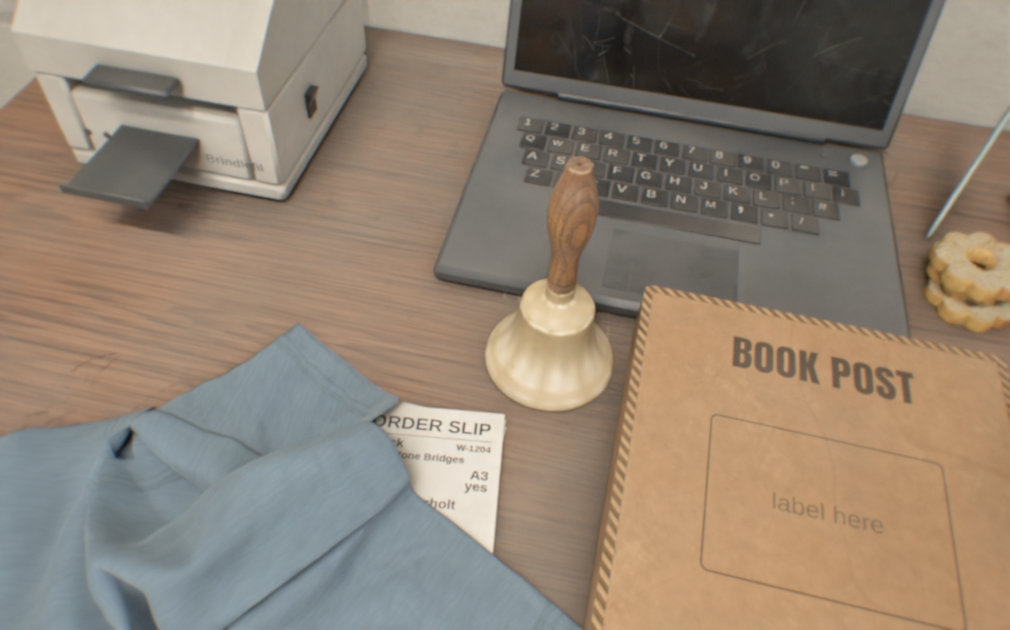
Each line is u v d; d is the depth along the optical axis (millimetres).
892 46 581
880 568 356
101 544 348
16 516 396
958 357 439
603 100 643
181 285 523
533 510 431
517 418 469
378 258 548
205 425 430
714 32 599
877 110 606
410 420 461
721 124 634
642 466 384
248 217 568
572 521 428
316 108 588
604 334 506
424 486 434
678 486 378
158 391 469
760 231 561
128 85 494
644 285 521
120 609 344
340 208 579
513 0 615
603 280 522
